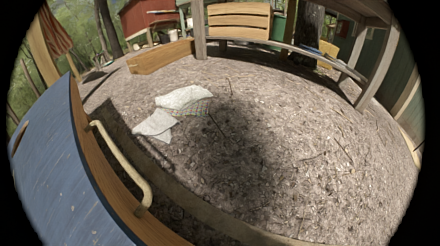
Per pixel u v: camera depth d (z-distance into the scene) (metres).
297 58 0.881
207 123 0.361
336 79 0.742
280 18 0.990
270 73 0.654
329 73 0.868
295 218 0.156
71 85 0.171
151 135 0.329
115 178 0.122
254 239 0.140
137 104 0.466
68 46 0.590
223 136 0.324
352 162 0.204
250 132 0.329
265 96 0.461
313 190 0.189
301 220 0.149
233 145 0.301
